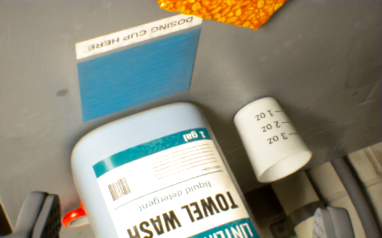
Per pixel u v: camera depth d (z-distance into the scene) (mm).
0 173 637
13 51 481
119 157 612
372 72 811
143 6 499
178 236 578
